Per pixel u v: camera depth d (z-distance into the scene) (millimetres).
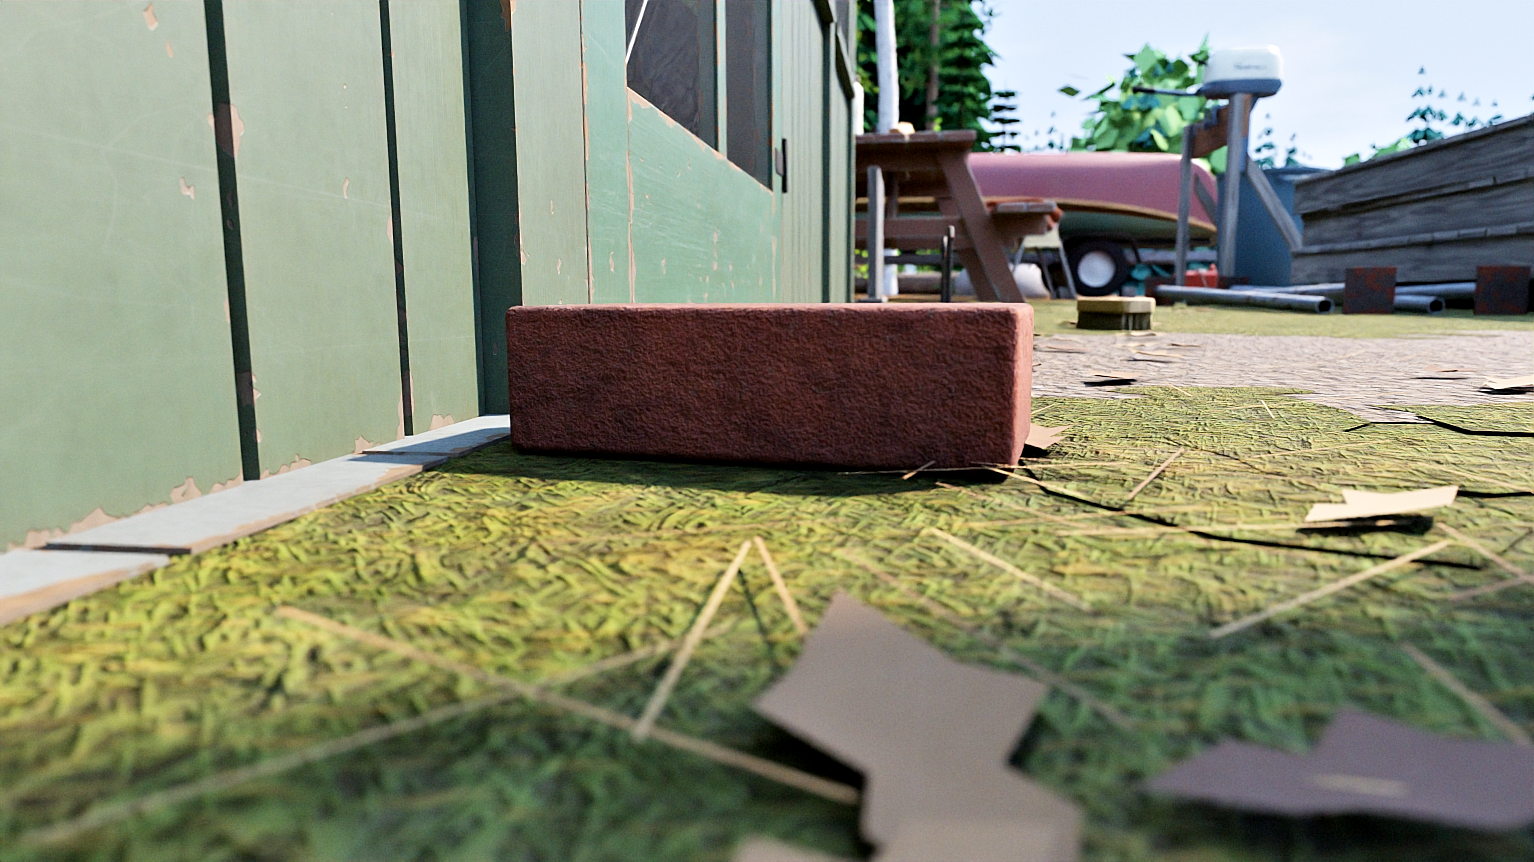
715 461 352
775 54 1344
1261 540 241
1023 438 354
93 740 136
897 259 7907
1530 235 2593
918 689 139
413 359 414
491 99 466
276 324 323
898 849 97
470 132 464
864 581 209
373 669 161
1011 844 99
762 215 1249
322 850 109
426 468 345
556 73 519
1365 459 347
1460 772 112
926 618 185
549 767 127
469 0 461
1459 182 2946
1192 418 462
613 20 616
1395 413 481
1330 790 111
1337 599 195
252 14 309
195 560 228
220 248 297
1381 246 3382
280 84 323
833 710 131
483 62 464
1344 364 800
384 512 277
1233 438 397
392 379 396
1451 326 1641
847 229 3176
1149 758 129
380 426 388
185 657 167
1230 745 119
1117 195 6472
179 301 280
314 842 110
